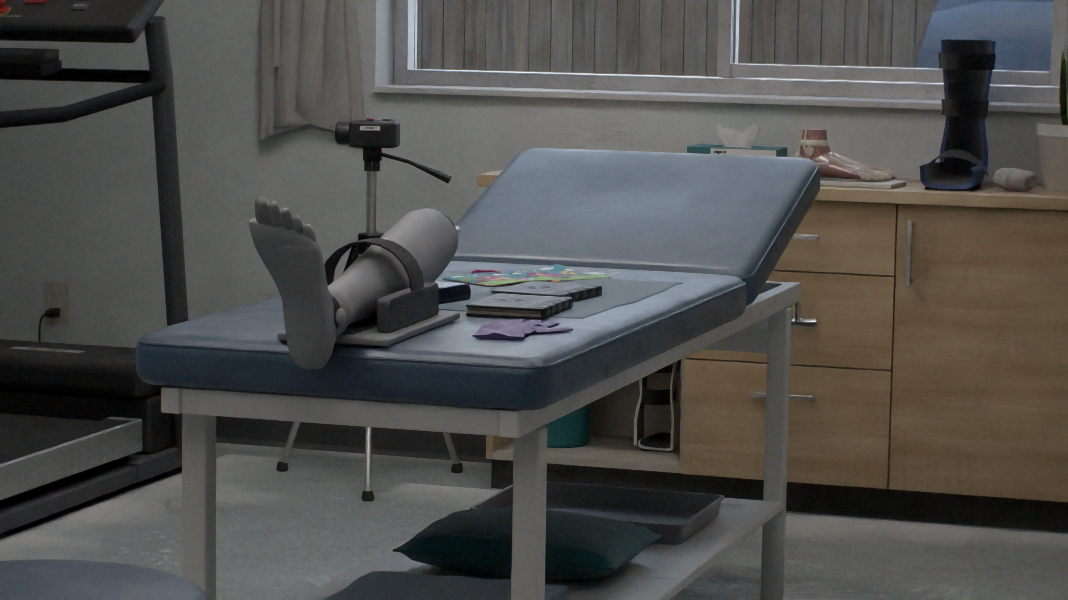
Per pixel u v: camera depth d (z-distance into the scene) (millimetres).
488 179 6419
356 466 6850
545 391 3689
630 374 4236
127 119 7172
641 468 6415
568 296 4268
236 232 7104
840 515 6308
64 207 7259
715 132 6662
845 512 6308
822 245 6198
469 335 3865
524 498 3802
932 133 6491
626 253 4920
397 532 6031
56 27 6341
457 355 3717
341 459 6947
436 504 6364
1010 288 6070
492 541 4569
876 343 6182
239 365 3811
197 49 7085
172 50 7109
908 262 6101
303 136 7015
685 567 4699
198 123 7107
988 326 6095
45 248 7291
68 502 6131
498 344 3786
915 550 5923
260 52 7004
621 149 6744
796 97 6616
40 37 6369
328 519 6164
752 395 6250
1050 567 5765
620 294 4412
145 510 6232
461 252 4994
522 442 3794
